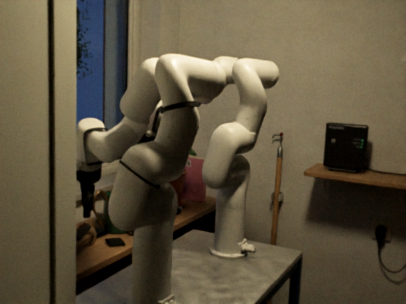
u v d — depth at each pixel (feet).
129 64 7.555
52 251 3.317
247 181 5.338
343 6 6.825
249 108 5.016
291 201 7.480
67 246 3.405
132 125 4.684
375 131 6.825
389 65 6.649
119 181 3.675
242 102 5.052
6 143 2.895
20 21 2.893
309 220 7.389
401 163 6.723
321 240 7.342
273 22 7.287
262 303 4.566
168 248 3.990
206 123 7.967
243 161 5.292
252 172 7.709
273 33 7.306
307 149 7.278
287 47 7.237
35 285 3.215
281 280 5.027
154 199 3.809
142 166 3.543
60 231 3.329
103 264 5.134
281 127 7.416
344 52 6.888
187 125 3.652
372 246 7.022
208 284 4.691
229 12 7.575
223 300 4.388
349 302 7.262
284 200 7.514
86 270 4.907
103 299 4.316
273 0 7.250
